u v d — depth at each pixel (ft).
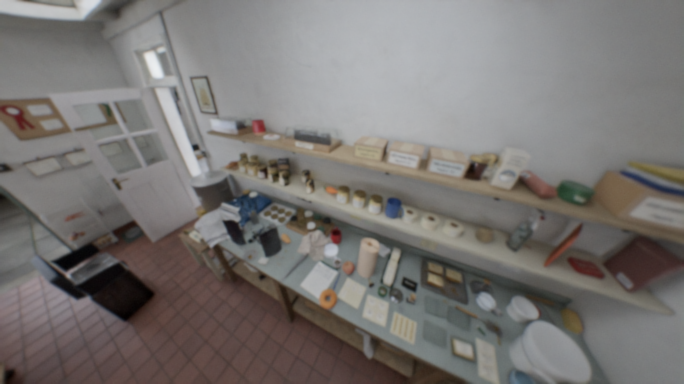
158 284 5.711
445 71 2.249
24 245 6.466
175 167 7.364
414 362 3.885
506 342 2.462
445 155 2.343
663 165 1.643
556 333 2.049
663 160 1.627
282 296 4.066
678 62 1.333
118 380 3.536
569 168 2.096
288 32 2.903
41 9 3.583
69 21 4.742
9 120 4.332
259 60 3.413
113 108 5.167
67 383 3.370
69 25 4.766
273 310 5.310
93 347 3.983
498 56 1.938
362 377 4.029
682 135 1.495
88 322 4.447
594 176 1.998
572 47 1.611
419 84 2.457
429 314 2.856
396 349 2.505
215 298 5.495
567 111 1.866
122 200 5.981
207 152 5.987
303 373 4.059
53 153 5.237
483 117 2.300
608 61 1.527
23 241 6.641
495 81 2.063
